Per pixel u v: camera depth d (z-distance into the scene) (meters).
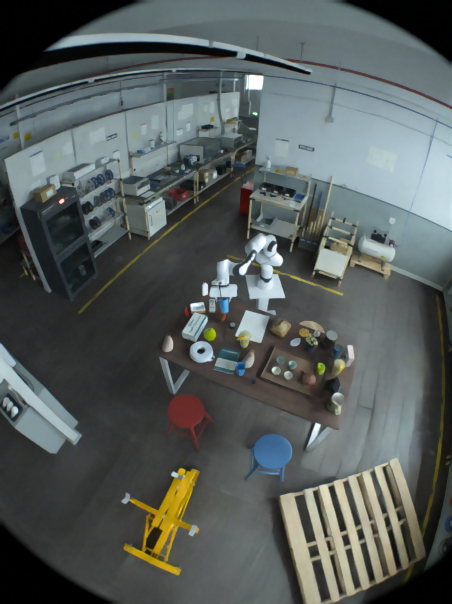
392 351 3.216
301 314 3.562
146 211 4.195
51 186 2.604
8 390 1.760
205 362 2.147
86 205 3.405
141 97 6.609
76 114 4.987
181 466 2.223
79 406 2.494
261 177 4.360
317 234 4.444
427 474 2.104
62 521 1.628
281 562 1.624
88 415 2.444
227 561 1.626
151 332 3.230
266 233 4.801
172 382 2.572
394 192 3.558
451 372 2.989
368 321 3.543
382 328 3.471
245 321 2.449
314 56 1.759
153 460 2.232
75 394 2.580
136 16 0.397
